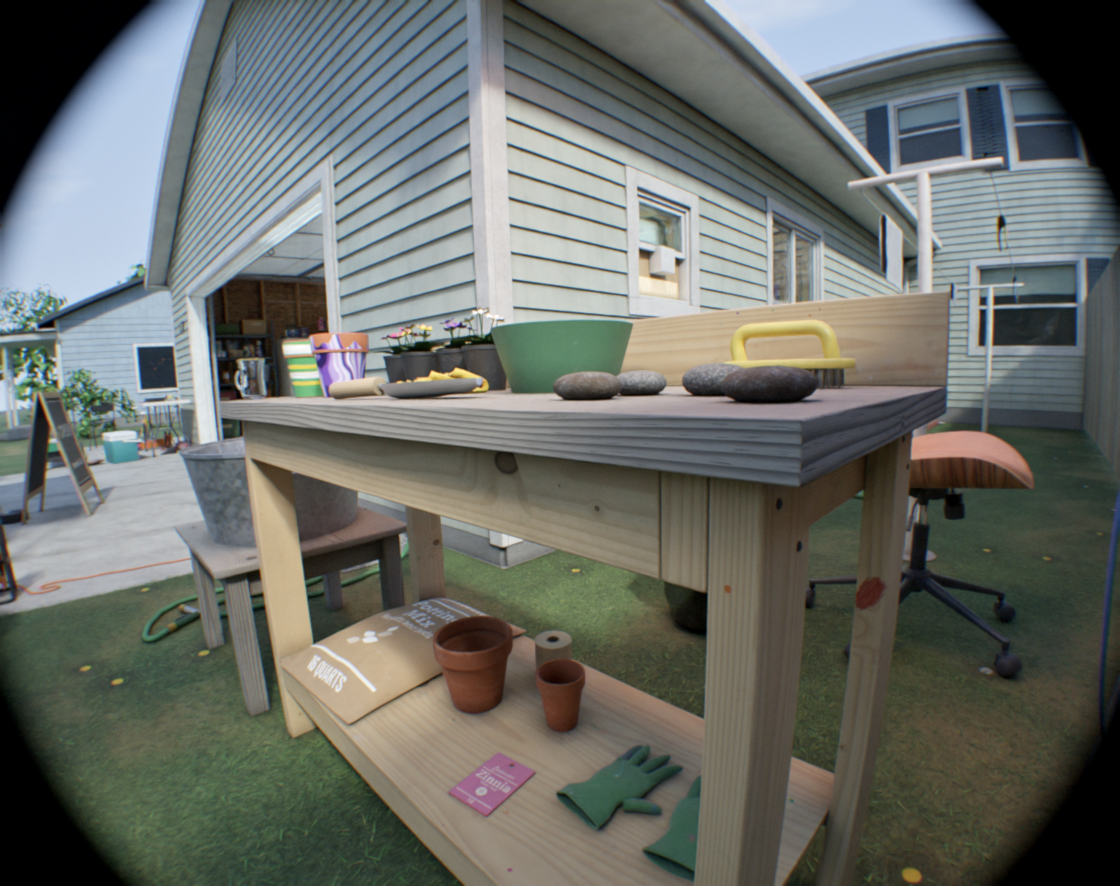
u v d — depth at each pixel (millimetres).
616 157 2697
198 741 1194
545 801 767
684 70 2741
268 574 1172
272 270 7027
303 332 8885
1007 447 1561
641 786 766
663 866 639
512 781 807
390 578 1584
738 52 2666
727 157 3530
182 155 5931
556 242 2452
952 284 4657
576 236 2533
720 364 518
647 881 620
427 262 2493
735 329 833
